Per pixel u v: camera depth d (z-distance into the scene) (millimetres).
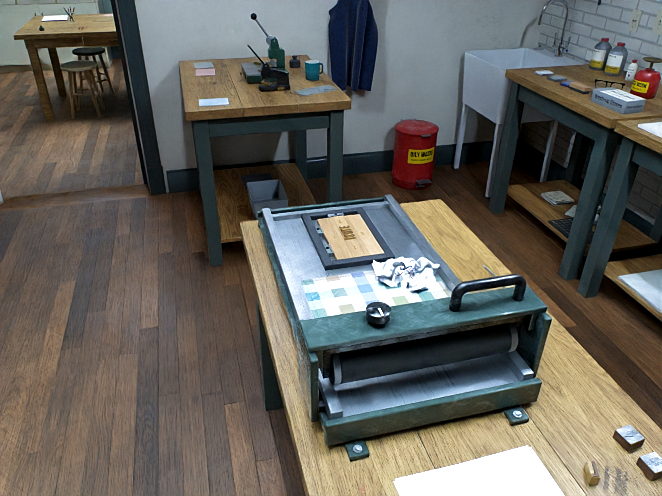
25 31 4674
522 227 3418
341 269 1473
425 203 1937
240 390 2247
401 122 3799
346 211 1720
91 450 1994
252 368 2355
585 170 3621
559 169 3851
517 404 1133
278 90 2829
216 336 2527
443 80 3888
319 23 3473
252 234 1743
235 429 2079
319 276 1444
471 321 1060
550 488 987
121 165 4172
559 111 2831
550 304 2755
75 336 2518
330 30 3475
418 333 1040
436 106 3977
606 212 2574
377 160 4059
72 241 3227
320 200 3706
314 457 1040
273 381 2081
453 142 4168
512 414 1117
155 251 3142
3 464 1940
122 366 2357
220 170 3721
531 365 1154
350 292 1384
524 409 1148
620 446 1068
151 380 2290
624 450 1060
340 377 1048
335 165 2892
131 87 3456
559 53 3599
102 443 2020
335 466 1024
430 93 3913
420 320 1055
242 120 2658
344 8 3407
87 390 2240
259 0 3316
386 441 1073
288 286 1366
